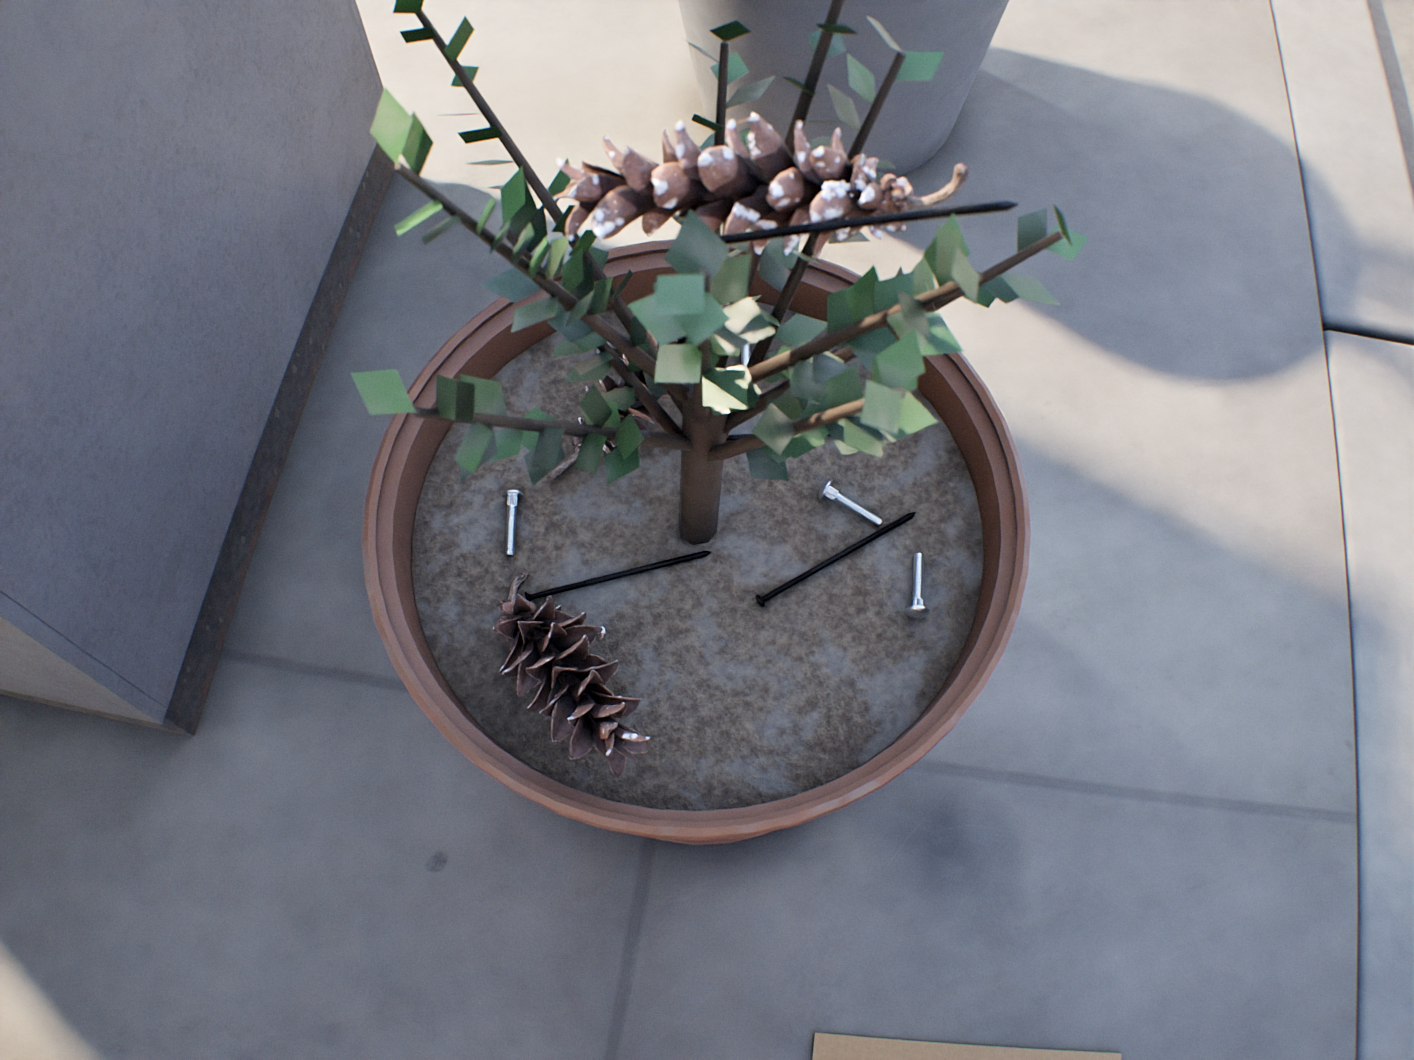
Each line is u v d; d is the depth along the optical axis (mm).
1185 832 929
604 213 440
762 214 443
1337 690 976
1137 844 927
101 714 984
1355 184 1225
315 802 960
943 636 693
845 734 669
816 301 779
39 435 701
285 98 954
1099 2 1355
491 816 953
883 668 686
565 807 615
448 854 940
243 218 923
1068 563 1035
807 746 667
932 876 922
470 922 916
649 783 660
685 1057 868
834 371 487
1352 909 894
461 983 895
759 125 426
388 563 689
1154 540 1043
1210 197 1216
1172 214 1206
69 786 968
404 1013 885
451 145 1268
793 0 956
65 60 656
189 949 907
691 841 846
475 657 695
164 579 886
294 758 977
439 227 434
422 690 645
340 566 1052
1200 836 927
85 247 717
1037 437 1091
